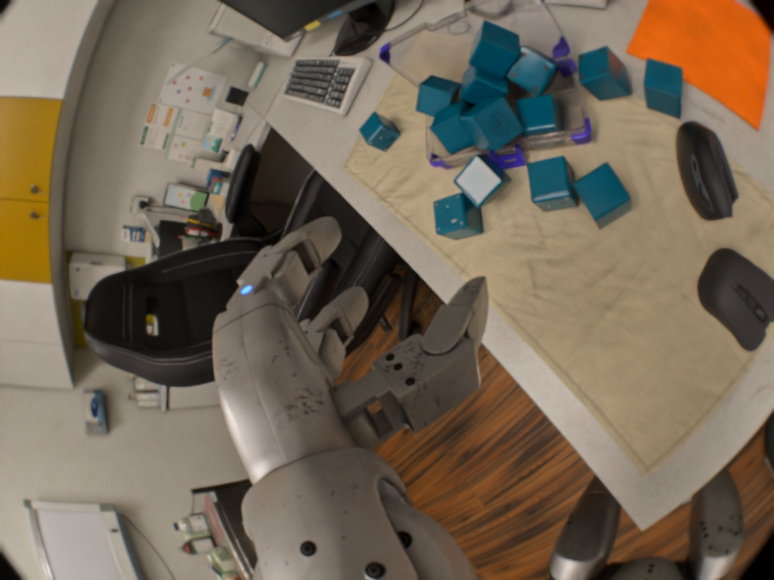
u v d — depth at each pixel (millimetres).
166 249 1236
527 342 341
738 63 116
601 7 239
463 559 52
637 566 189
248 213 1067
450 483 1180
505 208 370
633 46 225
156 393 1519
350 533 56
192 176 1375
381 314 848
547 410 314
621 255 268
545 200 292
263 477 74
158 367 633
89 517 726
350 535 56
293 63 873
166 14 784
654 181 238
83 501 812
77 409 1166
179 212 1449
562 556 276
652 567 170
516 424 1019
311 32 818
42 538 426
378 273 795
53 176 750
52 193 785
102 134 954
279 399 94
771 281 123
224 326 118
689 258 212
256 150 1008
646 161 243
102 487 955
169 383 652
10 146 477
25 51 314
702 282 190
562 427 298
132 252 1402
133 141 1078
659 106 210
